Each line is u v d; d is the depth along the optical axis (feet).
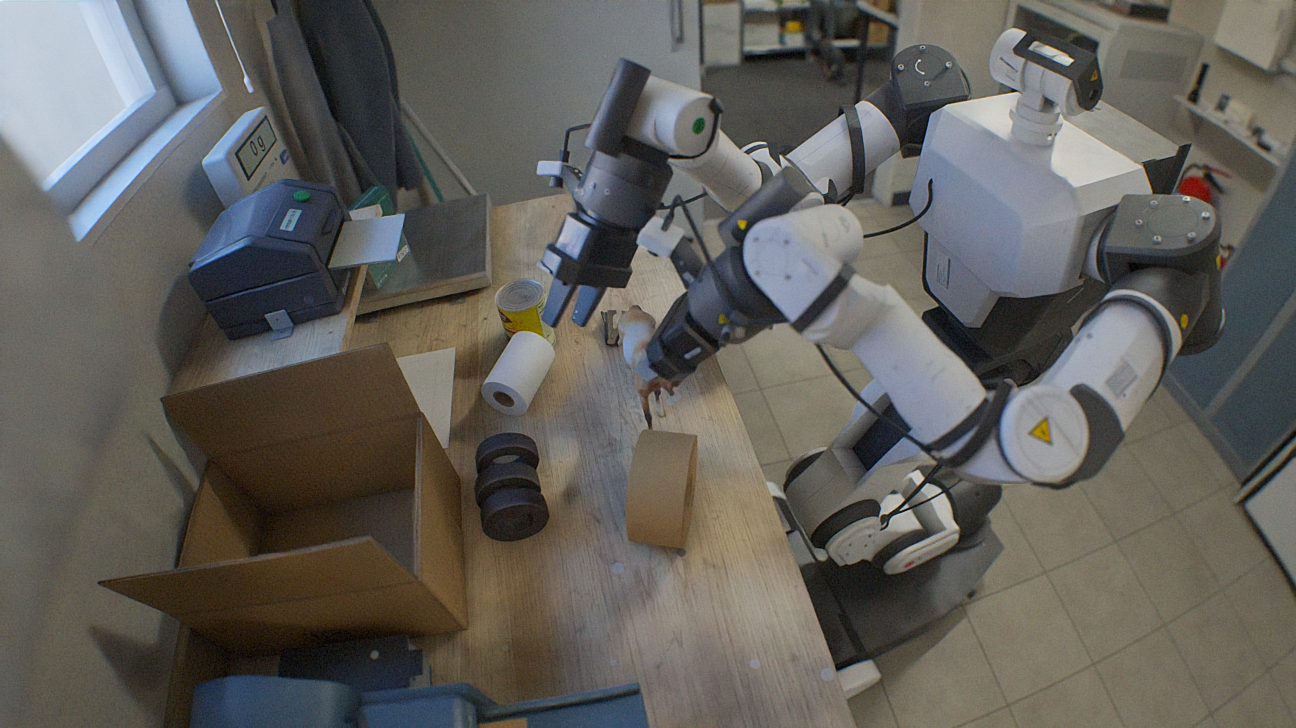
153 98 2.451
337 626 1.876
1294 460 3.974
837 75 13.227
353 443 2.238
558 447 2.650
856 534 3.205
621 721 1.625
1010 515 5.196
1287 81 4.171
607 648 2.017
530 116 6.706
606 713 1.644
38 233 0.361
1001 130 1.926
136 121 2.313
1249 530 4.575
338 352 2.137
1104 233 1.679
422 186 7.283
